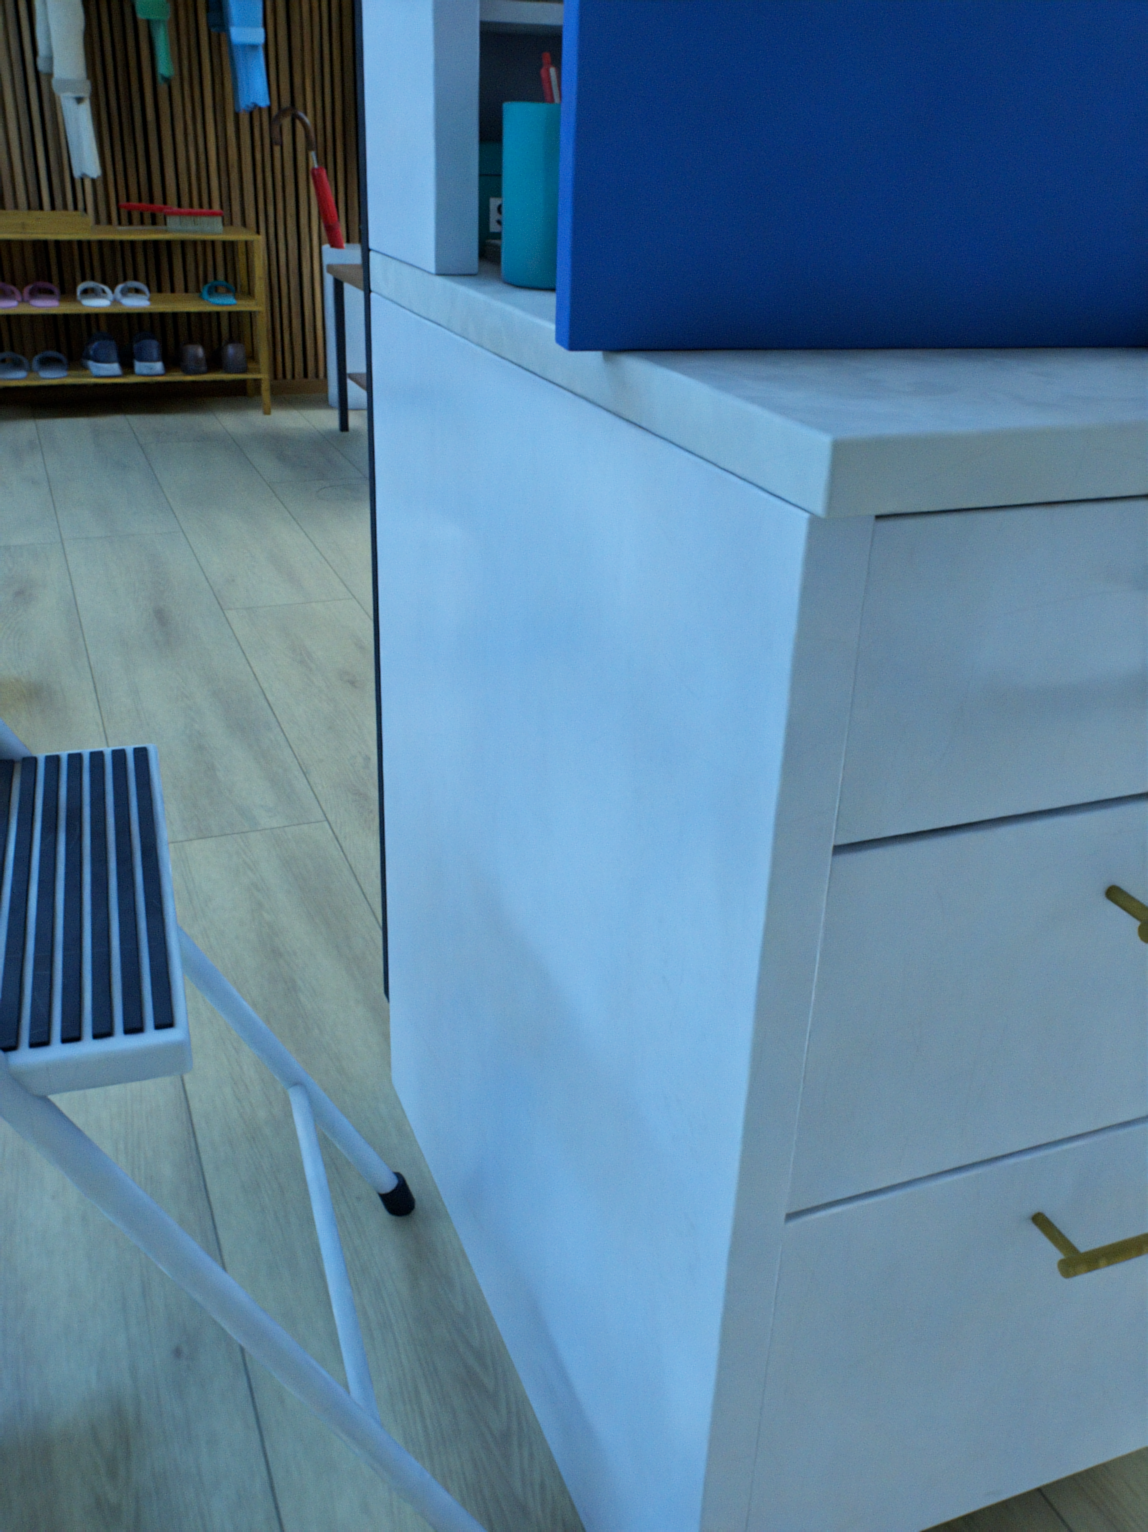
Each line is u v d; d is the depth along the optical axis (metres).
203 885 1.678
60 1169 0.664
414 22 0.859
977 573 0.551
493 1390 1.034
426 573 0.997
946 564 0.544
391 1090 1.343
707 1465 0.718
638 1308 0.781
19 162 3.932
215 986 1.044
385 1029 1.431
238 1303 0.732
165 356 4.308
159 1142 1.265
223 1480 0.960
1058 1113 0.713
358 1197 1.211
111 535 2.980
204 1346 1.062
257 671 2.307
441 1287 1.122
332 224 4.051
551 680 0.781
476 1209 1.101
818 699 0.541
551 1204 0.910
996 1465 0.831
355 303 4.135
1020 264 0.670
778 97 0.609
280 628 2.497
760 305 0.646
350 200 4.291
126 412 4.119
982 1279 0.748
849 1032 0.632
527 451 0.770
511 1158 0.986
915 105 0.625
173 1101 1.317
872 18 0.605
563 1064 0.850
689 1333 0.714
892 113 0.624
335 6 4.063
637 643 0.663
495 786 0.907
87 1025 0.668
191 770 1.961
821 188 0.630
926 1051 0.656
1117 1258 0.717
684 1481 0.748
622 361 0.637
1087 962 0.673
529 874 0.864
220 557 2.866
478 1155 1.073
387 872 1.248
